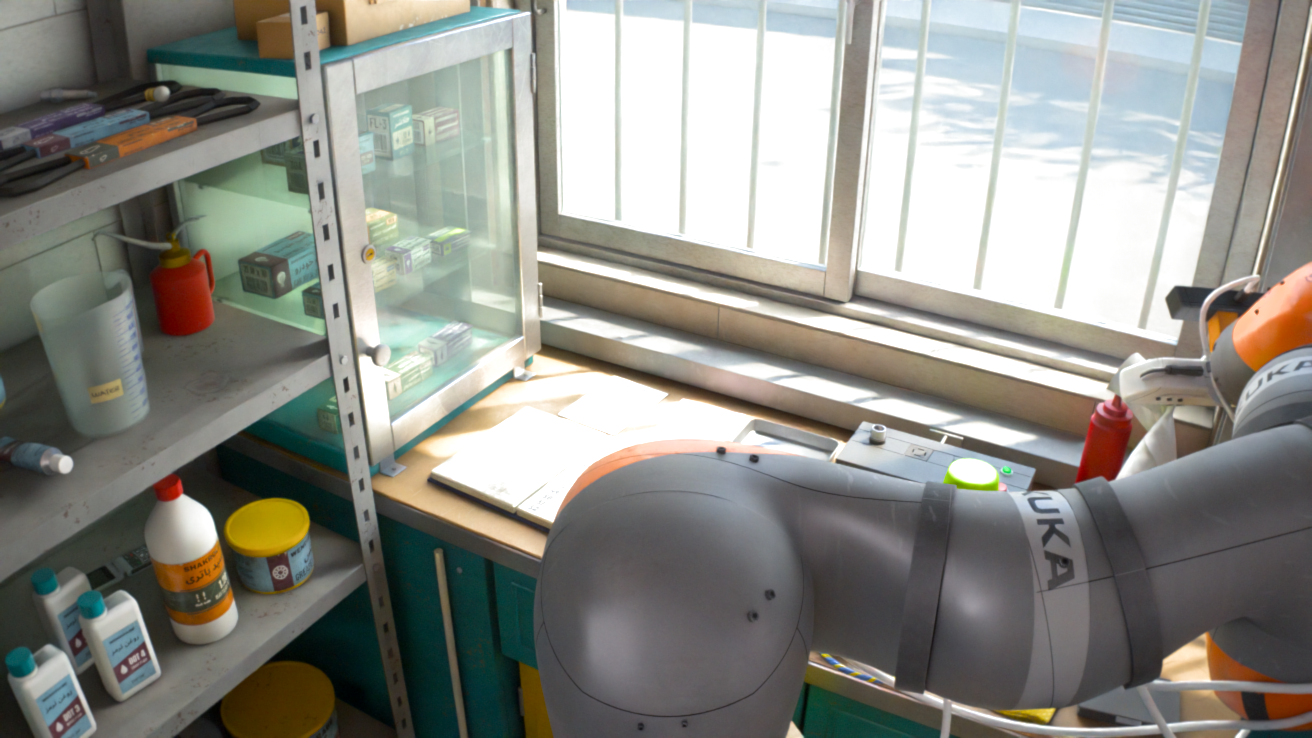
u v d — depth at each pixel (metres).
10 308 1.235
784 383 1.590
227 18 1.429
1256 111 1.253
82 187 0.872
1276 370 0.764
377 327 1.345
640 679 0.539
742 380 1.618
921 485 0.634
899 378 1.578
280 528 1.315
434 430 1.542
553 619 0.577
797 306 1.677
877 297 1.657
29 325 1.268
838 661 1.137
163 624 1.253
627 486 0.614
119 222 1.360
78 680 1.153
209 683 1.168
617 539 0.576
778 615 0.565
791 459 0.657
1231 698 0.625
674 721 0.539
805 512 0.626
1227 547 0.547
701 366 1.646
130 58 1.255
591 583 0.564
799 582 0.596
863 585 0.621
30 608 1.259
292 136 1.088
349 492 1.440
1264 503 0.548
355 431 1.300
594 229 1.832
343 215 1.237
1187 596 0.551
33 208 0.831
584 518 0.607
